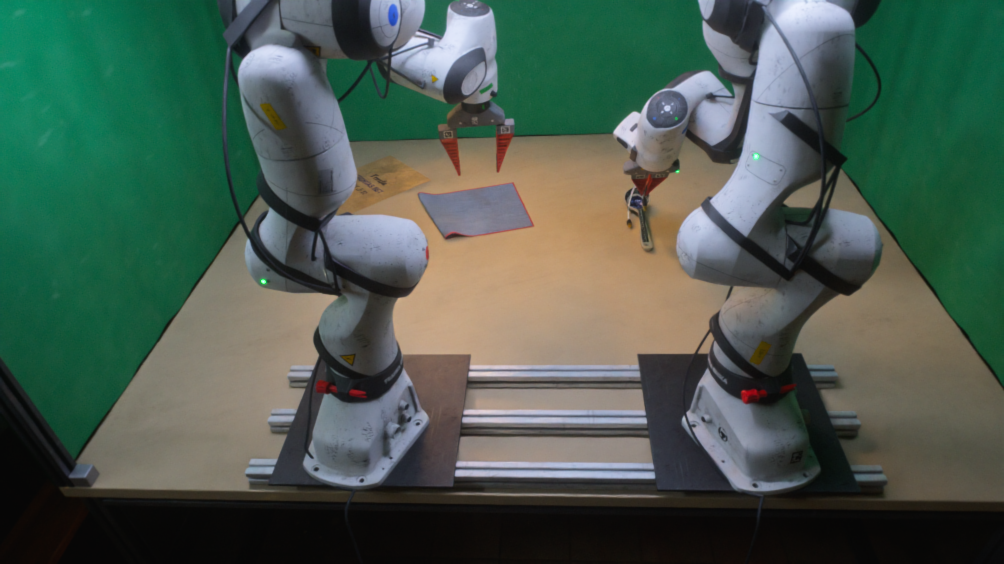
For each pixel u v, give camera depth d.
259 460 1.081
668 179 1.794
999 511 1.016
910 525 1.873
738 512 1.044
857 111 1.692
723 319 0.959
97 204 1.210
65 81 1.132
